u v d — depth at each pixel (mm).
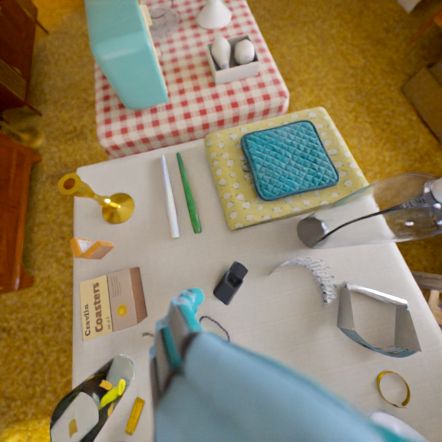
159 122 480
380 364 300
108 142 483
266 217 348
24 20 1529
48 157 1399
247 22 570
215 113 479
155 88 429
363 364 302
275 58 1538
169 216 381
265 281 350
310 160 360
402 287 330
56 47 1792
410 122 1269
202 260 370
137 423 299
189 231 389
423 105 1219
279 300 338
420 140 1219
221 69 486
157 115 488
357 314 323
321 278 332
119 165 450
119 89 412
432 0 1591
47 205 1283
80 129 1461
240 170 385
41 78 1676
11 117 1549
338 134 392
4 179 1096
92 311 313
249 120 518
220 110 479
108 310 312
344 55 1483
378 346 307
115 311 310
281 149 372
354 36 1540
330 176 347
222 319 336
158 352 92
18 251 1075
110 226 405
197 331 78
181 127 488
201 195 411
